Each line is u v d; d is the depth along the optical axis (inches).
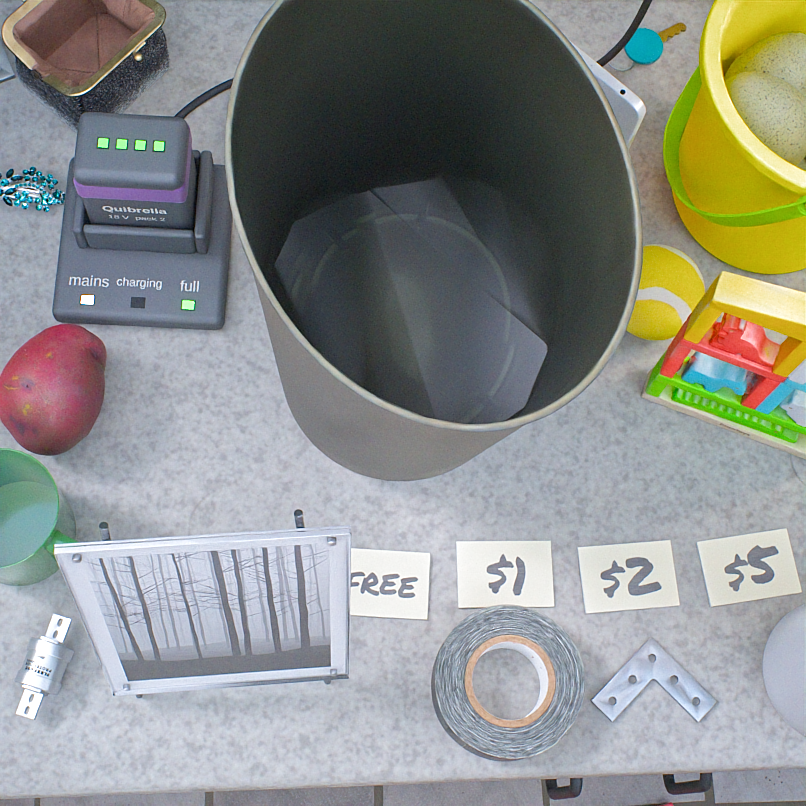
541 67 29.17
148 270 37.72
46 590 35.67
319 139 32.76
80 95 37.07
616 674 35.78
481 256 34.41
